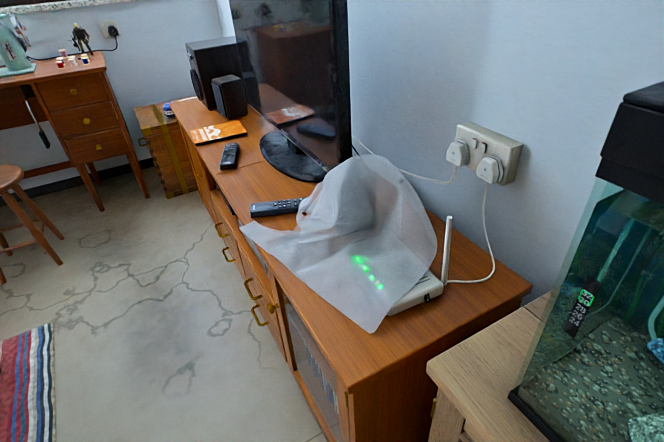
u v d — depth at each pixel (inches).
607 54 22.75
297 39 35.78
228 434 45.90
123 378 52.78
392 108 43.39
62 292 67.08
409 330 26.92
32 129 87.65
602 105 23.91
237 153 51.00
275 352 54.74
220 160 50.17
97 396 50.84
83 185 98.18
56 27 80.86
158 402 49.67
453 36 32.41
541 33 25.78
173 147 84.84
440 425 23.79
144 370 53.60
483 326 30.12
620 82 22.63
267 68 45.58
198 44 62.65
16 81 67.92
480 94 31.91
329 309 28.87
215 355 54.91
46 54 82.27
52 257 71.71
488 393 19.69
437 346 27.93
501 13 27.86
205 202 77.36
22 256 75.94
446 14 32.29
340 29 29.75
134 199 91.12
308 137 41.34
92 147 79.54
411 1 35.36
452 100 34.91
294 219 38.52
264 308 50.43
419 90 38.40
